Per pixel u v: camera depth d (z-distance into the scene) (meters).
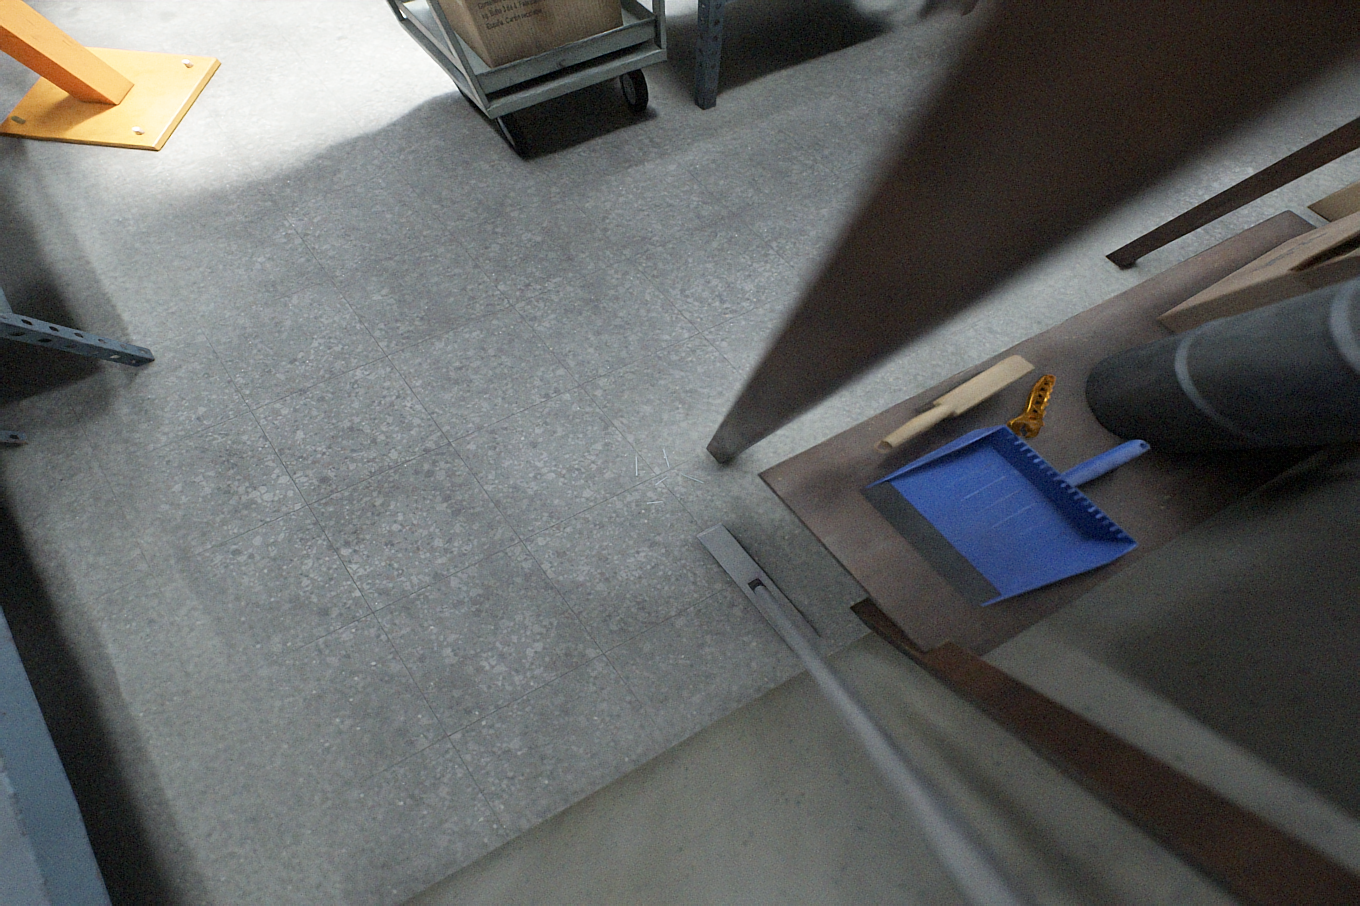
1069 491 0.424
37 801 0.445
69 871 0.432
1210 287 0.537
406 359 0.706
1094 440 0.488
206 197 0.799
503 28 0.621
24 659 0.576
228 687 0.567
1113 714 0.318
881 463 0.479
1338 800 0.220
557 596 0.602
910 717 0.408
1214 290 0.509
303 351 0.709
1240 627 0.337
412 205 0.796
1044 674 0.383
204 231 0.777
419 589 0.604
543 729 0.555
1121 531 0.414
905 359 0.710
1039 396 0.503
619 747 0.550
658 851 0.396
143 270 0.752
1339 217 0.783
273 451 0.660
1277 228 0.574
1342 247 0.511
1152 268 0.764
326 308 0.732
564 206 0.797
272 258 0.761
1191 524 0.461
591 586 0.606
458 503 0.638
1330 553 0.364
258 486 0.644
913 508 0.457
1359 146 0.493
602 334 0.721
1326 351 0.313
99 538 0.621
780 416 0.241
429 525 0.629
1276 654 0.305
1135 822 0.233
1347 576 0.336
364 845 0.519
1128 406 0.455
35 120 0.835
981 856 0.147
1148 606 0.402
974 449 0.480
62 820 0.449
